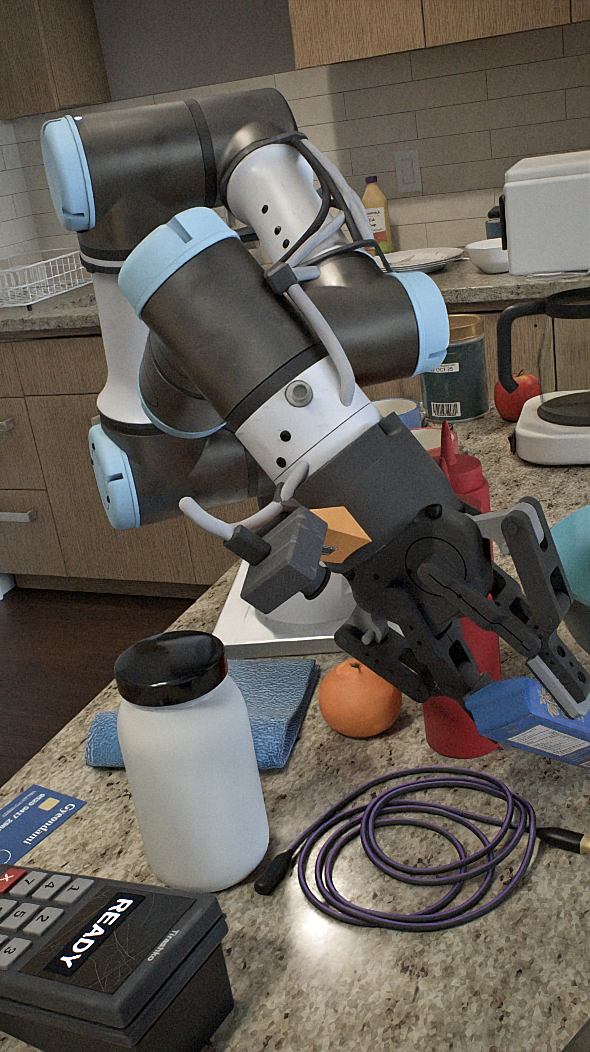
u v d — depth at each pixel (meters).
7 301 3.126
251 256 0.511
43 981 0.498
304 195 0.677
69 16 3.052
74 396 2.962
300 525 0.449
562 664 0.498
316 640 0.872
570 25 2.672
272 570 0.440
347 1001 0.533
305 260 0.639
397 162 2.975
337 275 0.617
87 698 2.730
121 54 3.189
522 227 1.112
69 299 3.137
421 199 2.995
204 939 0.513
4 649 3.071
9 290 3.366
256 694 0.808
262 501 0.896
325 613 0.891
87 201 0.697
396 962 0.553
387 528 0.485
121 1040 0.470
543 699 0.498
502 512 0.489
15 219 3.448
